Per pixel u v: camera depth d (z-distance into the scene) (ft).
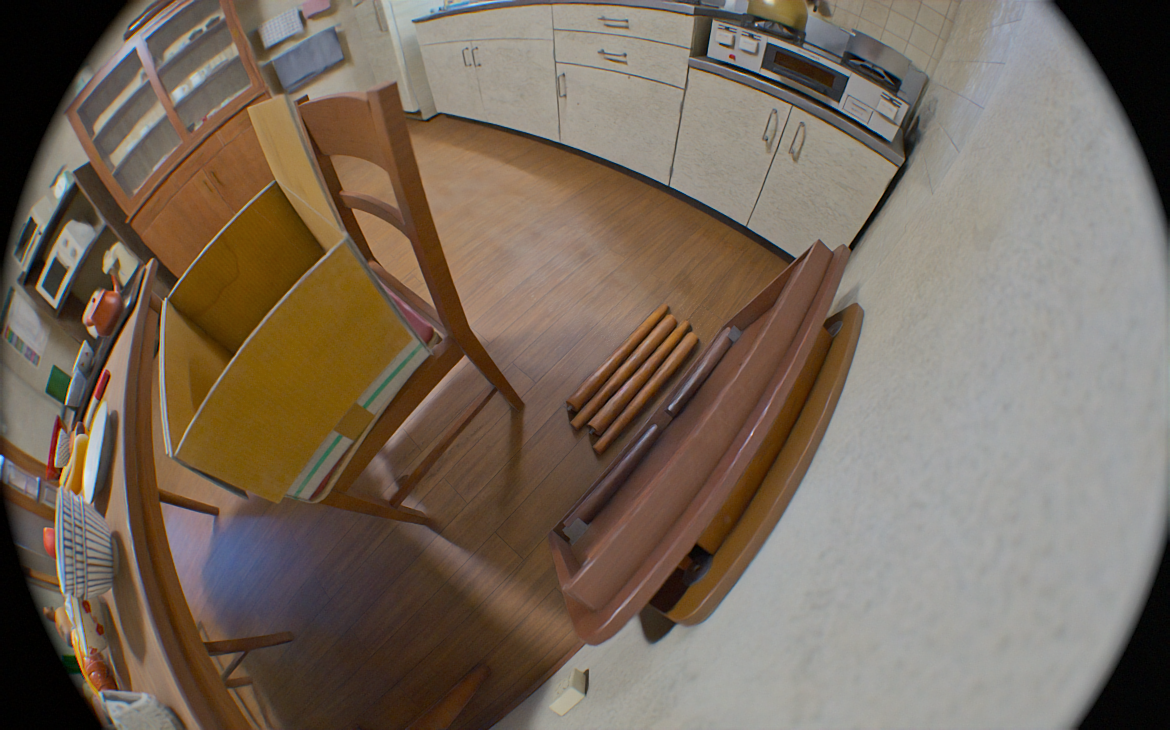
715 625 0.892
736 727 0.418
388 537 2.491
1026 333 0.293
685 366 3.191
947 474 0.416
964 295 0.590
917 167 1.499
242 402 0.736
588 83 3.417
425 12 3.781
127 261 2.062
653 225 4.065
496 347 3.293
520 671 2.046
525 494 2.695
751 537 1.061
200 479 2.516
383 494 2.656
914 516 0.451
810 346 1.379
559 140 4.592
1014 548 0.173
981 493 0.299
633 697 0.866
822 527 0.782
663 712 0.661
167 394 0.633
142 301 0.801
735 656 0.659
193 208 3.043
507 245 3.921
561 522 2.413
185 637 0.354
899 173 2.062
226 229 1.082
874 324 1.310
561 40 3.004
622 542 1.119
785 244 3.482
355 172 5.238
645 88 3.053
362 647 2.009
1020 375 0.292
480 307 3.511
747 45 1.932
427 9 3.745
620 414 2.920
